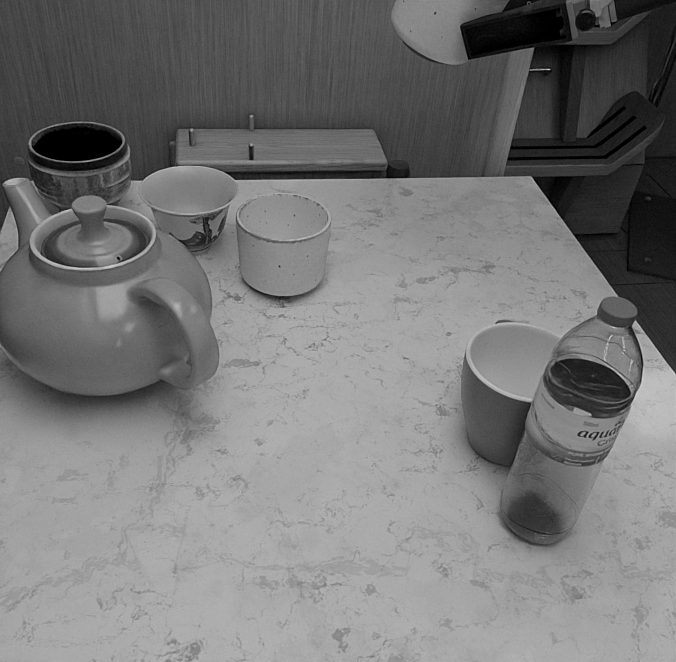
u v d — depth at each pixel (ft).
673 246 7.263
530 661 1.368
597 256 7.116
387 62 2.964
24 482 1.597
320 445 1.733
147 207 2.493
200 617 1.388
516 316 2.168
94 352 1.591
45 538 1.495
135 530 1.522
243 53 2.858
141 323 1.618
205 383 1.865
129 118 2.955
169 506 1.573
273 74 2.926
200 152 2.851
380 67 2.973
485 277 2.312
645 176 8.471
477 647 1.381
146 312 1.626
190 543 1.507
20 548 1.475
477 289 2.259
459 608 1.438
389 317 2.124
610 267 6.982
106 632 1.355
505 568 1.513
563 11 1.677
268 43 2.848
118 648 1.334
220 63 2.869
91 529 1.518
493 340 1.716
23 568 1.442
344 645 1.365
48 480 1.605
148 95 2.907
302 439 1.743
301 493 1.622
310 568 1.482
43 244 1.686
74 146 2.404
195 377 1.584
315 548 1.518
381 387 1.898
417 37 1.918
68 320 1.580
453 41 1.907
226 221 2.461
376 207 2.599
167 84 2.891
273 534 1.537
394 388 1.898
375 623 1.402
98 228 1.653
